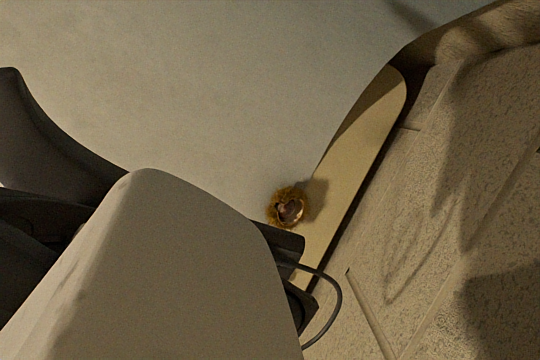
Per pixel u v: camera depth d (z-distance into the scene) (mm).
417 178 450
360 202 589
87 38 514
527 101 329
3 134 191
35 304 89
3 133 191
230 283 75
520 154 308
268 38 474
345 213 577
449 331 294
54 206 169
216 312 67
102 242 63
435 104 497
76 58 522
